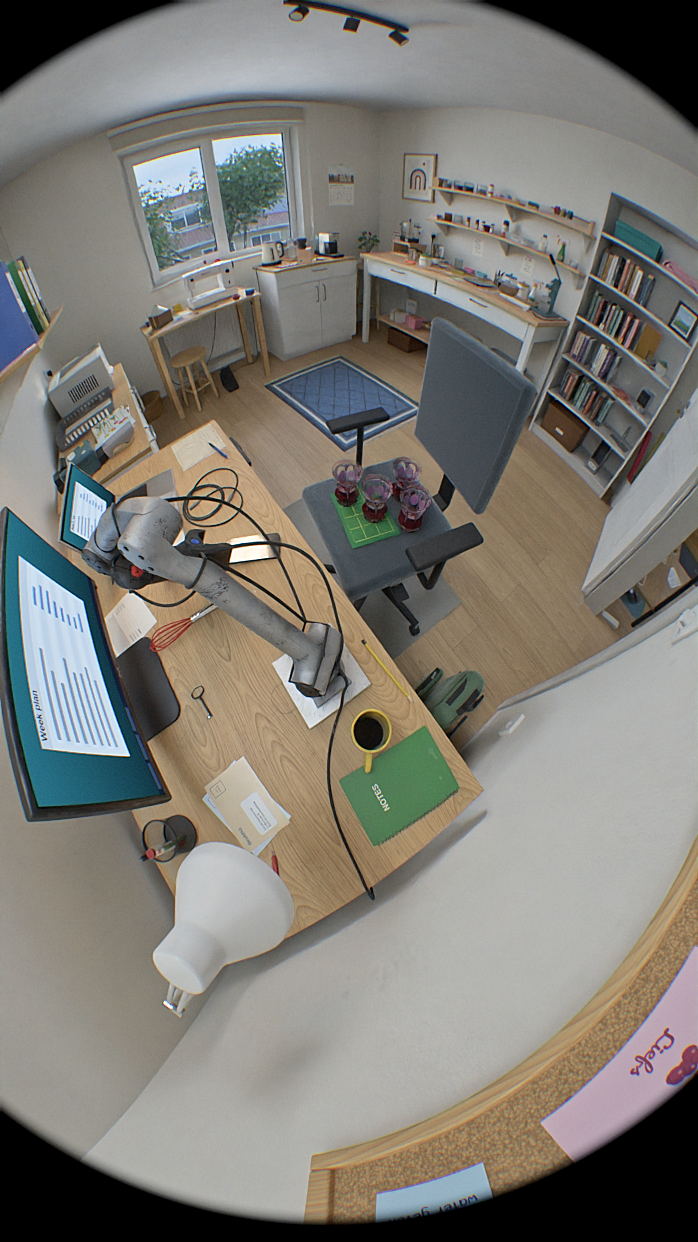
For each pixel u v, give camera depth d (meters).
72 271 1.134
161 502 0.354
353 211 1.865
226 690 0.684
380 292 2.769
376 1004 0.222
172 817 0.532
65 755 0.306
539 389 1.981
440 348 0.759
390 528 1.072
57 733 0.314
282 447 2.040
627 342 1.044
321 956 0.404
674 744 0.227
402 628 1.492
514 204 0.972
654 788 0.213
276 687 0.684
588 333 1.357
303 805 0.581
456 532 0.844
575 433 1.779
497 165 0.855
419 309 2.544
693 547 0.863
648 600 1.249
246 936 0.195
